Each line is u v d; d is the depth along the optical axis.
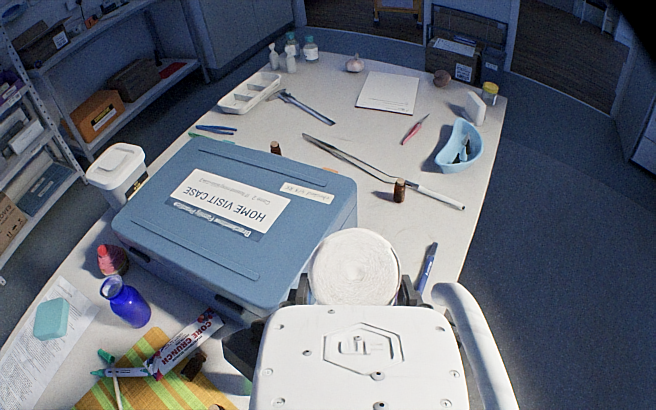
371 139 0.825
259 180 0.616
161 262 0.584
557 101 2.136
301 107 0.928
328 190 0.582
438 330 0.184
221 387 0.561
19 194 2.074
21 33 1.437
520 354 1.261
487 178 0.720
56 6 1.640
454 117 0.846
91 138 2.057
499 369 0.067
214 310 0.638
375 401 0.139
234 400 0.547
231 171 0.639
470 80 2.253
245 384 0.560
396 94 0.914
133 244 0.600
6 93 1.419
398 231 0.675
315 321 0.195
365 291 0.256
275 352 0.174
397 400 0.138
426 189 0.706
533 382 1.188
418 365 0.157
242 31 2.555
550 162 1.788
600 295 1.308
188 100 2.571
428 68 2.390
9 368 0.621
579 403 1.088
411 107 0.874
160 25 2.408
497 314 1.370
